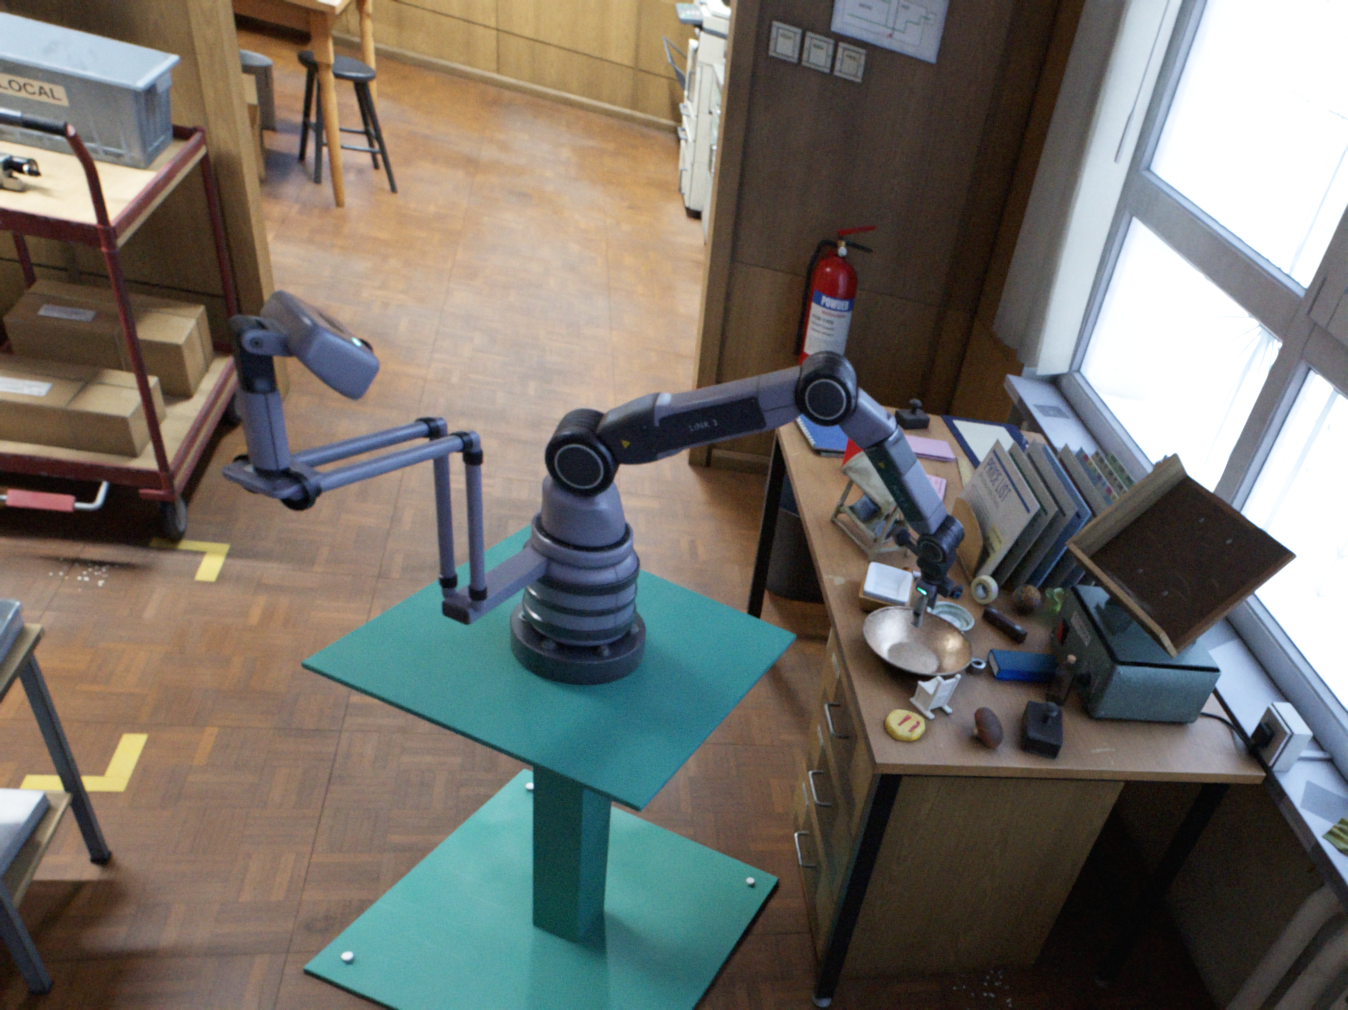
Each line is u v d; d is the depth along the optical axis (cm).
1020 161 324.2
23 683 163.3
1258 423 229.3
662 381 408.9
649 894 220.0
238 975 182.4
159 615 239.4
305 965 187.3
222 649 237.4
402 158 508.2
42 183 221.1
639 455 142.4
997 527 213.3
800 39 289.3
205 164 265.4
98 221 207.6
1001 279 336.6
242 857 199.7
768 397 139.0
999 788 191.6
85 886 186.2
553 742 149.2
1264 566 174.6
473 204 490.4
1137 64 243.9
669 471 357.9
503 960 198.3
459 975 193.3
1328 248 209.3
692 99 542.4
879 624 189.5
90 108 229.2
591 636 156.6
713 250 319.6
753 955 218.0
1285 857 224.1
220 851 199.2
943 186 326.2
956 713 180.1
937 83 306.0
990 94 311.9
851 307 330.7
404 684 149.0
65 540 248.3
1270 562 174.4
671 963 208.9
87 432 242.6
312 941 191.2
